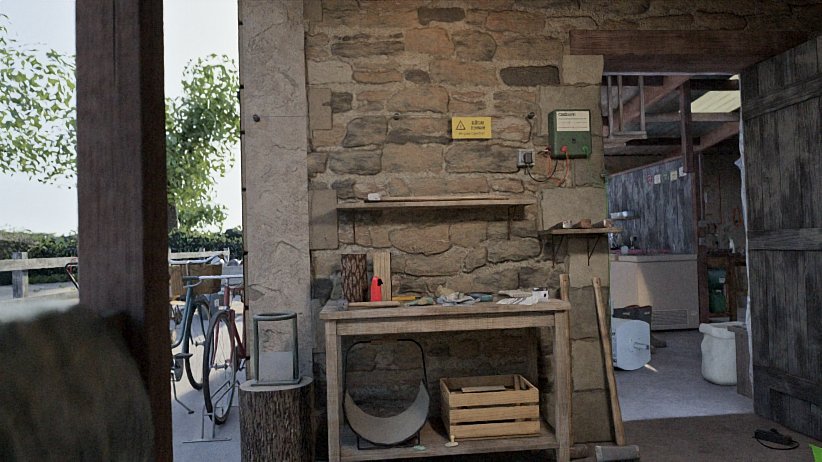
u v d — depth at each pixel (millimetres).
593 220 2873
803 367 2820
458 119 2764
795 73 2820
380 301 2335
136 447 397
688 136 6246
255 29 2740
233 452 2860
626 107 7431
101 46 486
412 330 2283
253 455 2318
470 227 2824
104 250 482
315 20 2771
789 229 2863
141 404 425
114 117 485
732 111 7967
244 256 2715
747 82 3175
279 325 2716
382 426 2531
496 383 2684
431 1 2841
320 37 2781
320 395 2746
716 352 3848
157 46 526
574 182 2870
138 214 485
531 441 2352
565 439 2319
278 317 2392
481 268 2834
